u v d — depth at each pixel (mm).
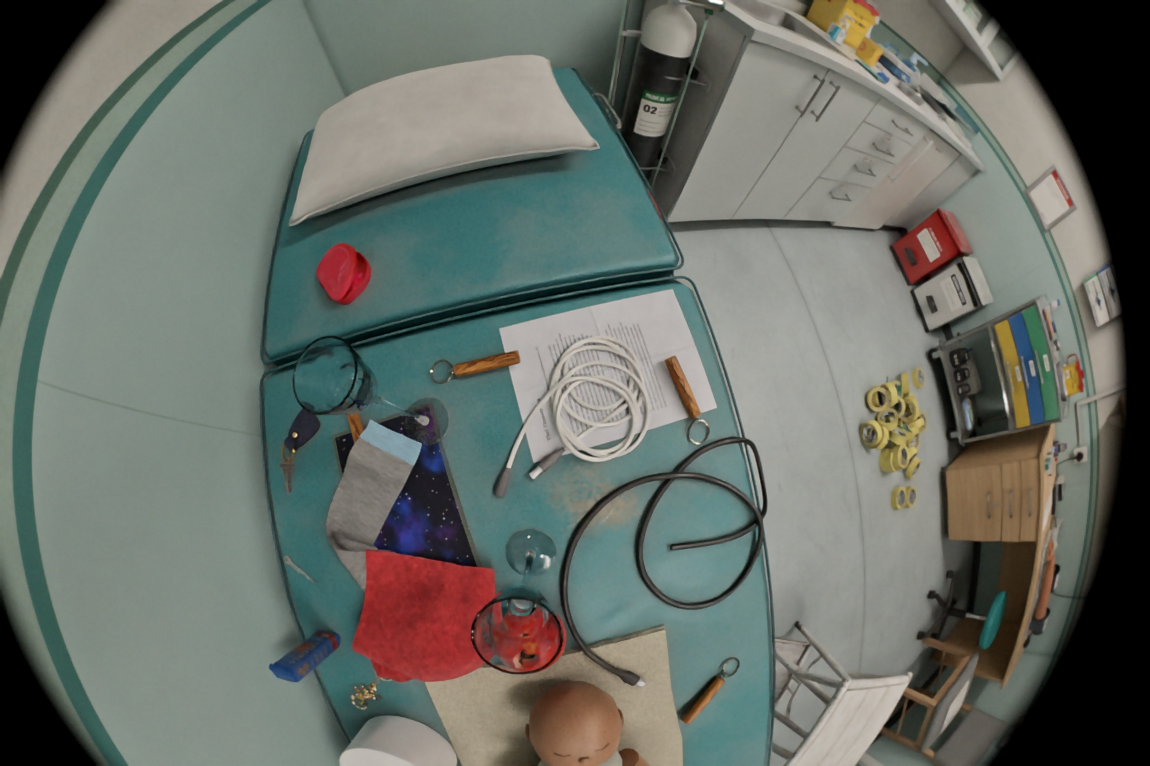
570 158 488
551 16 705
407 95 401
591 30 773
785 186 963
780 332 1171
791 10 522
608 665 312
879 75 420
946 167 635
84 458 116
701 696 303
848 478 1037
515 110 399
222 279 367
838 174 863
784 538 997
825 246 1283
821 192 986
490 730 296
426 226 457
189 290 296
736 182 948
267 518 394
